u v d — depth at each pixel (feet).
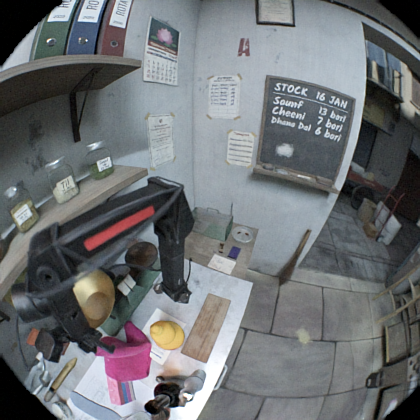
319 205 2.937
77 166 1.079
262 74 1.920
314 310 3.572
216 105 2.585
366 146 8.687
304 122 2.143
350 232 6.815
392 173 8.049
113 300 0.917
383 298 3.073
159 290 1.576
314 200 2.931
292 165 2.698
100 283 1.088
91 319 0.795
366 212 7.320
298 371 2.023
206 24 1.393
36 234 0.293
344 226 7.285
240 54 1.766
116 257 1.942
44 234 0.326
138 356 0.867
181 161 3.095
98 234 0.491
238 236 3.604
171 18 0.908
